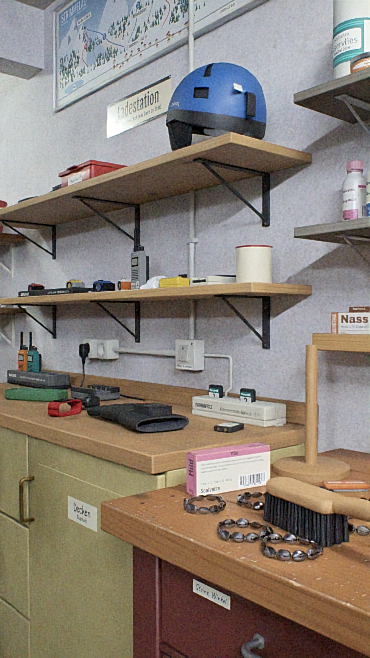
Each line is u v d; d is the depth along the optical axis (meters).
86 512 1.305
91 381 2.124
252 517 0.884
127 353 1.991
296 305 1.457
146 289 1.574
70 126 2.254
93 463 1.286
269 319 1.517
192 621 0.877
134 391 1.930
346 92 1.139
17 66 2.384
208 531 0.826
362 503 0.725
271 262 1.394
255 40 1.546
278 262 1.498
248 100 1.334
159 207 1.854
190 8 1.705
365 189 1.223
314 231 1.165
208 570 0.769
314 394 1.134
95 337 2.138
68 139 2.266
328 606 0.629
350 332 1.210
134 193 1.754
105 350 2.001
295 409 1.437
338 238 1.214
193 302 1.720
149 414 1.324
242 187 1.588
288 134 1.468
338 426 1.369
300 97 1.186
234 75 1.348
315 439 1.136
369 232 1.129
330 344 1.209
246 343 1.584
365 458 1.254
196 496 0.980
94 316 2.142
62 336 2.316
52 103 2.357
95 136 2.124
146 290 1.573
